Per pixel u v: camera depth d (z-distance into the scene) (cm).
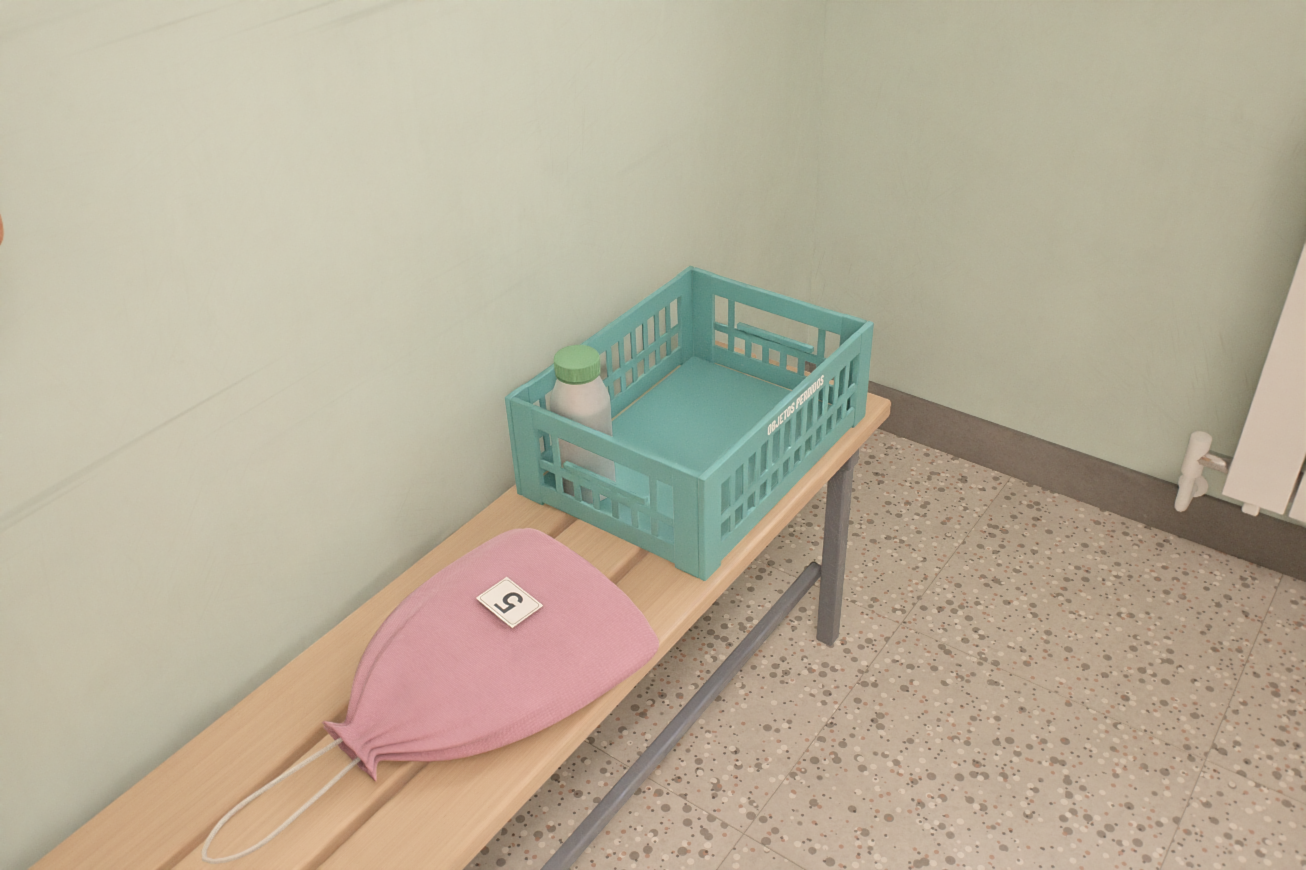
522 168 121.8
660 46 134.5
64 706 96.8
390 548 124.5
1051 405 174.0
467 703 97.4
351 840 92.8
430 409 122.4
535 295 130.7
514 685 98.7
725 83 148.5
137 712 103.5
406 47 103.6
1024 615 159.1
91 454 91.1
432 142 110.0
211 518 103.1
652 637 104.7
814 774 139.1
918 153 166.2
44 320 84.3
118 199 85.9
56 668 95.0
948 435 186.8
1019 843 130.7
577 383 116.0
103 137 83.4
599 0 123.0
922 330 181.1
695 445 132.4
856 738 143.2
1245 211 143.6
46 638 93.3
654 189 143.2
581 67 124.2
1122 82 144.7
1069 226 158.2
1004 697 147.7
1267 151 138.7
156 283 90.8
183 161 89.2
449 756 96.2
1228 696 146.6
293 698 105.0
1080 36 144.9
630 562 119.3
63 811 100.3
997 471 184.6
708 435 133.8
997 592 162.8
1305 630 155.2
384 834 93.2
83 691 97.9
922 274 176.0
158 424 95.3
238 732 102.1
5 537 87.4
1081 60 146.3
